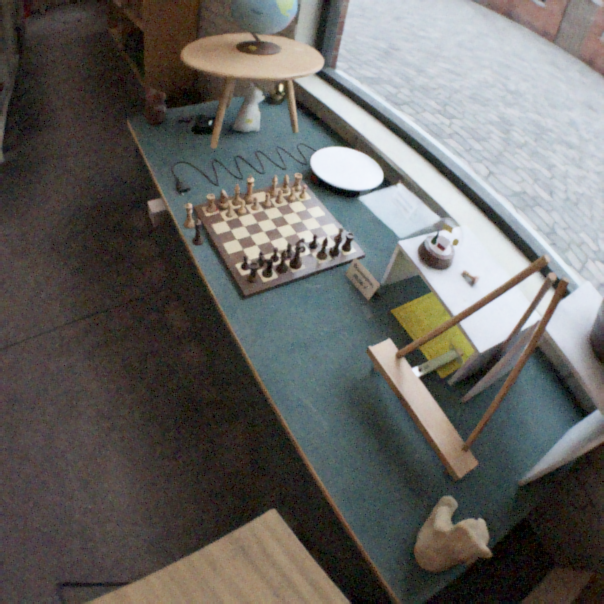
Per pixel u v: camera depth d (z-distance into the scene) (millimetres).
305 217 1082
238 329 865
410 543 635
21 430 1097
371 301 957
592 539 856
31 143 2032
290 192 1097
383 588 660
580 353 562
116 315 1420
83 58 2922
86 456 1100
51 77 2655
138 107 2346
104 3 4497
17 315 1347
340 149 1262
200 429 1221
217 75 986
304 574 337
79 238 1617
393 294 980
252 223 1043
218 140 1286
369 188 1156
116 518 1005
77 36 3387
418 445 757
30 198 1737
